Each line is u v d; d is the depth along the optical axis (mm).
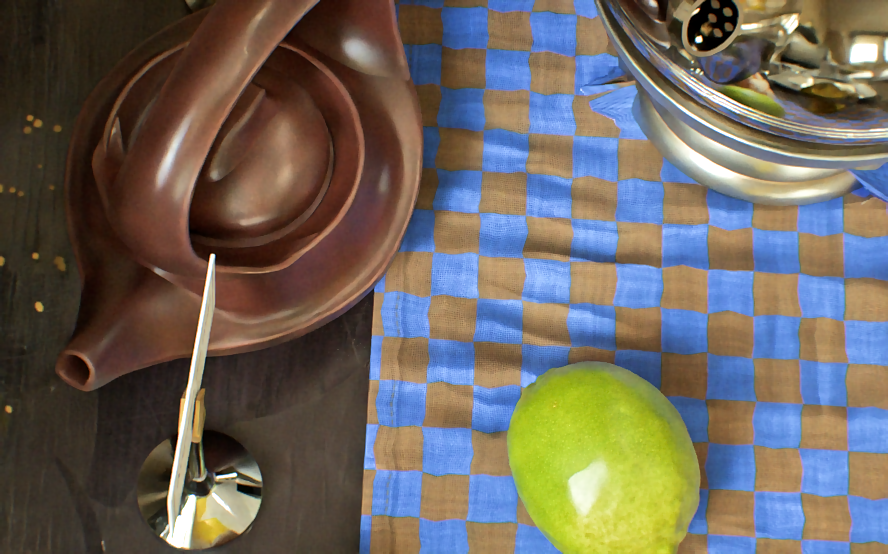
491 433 848
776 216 883
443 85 895
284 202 801
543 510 798
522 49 902
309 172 805
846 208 886
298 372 861
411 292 865
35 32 902
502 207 879
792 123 770
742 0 704
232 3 750
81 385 782
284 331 819
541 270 871
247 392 857
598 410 794
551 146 889
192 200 798
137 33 904
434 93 894
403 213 836
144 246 772
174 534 756
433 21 904
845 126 768
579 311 866
